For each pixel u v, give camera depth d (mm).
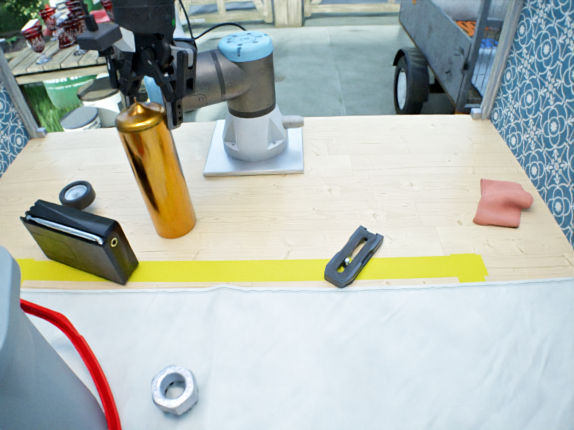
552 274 521
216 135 788
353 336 474
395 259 557
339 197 656
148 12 414
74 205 617
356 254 550
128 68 472
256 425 403
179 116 498
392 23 3679
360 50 3197
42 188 714
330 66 2983
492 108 794
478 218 592
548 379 415
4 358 195
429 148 745
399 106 2364
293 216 628
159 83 464
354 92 2662
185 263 569
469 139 763
